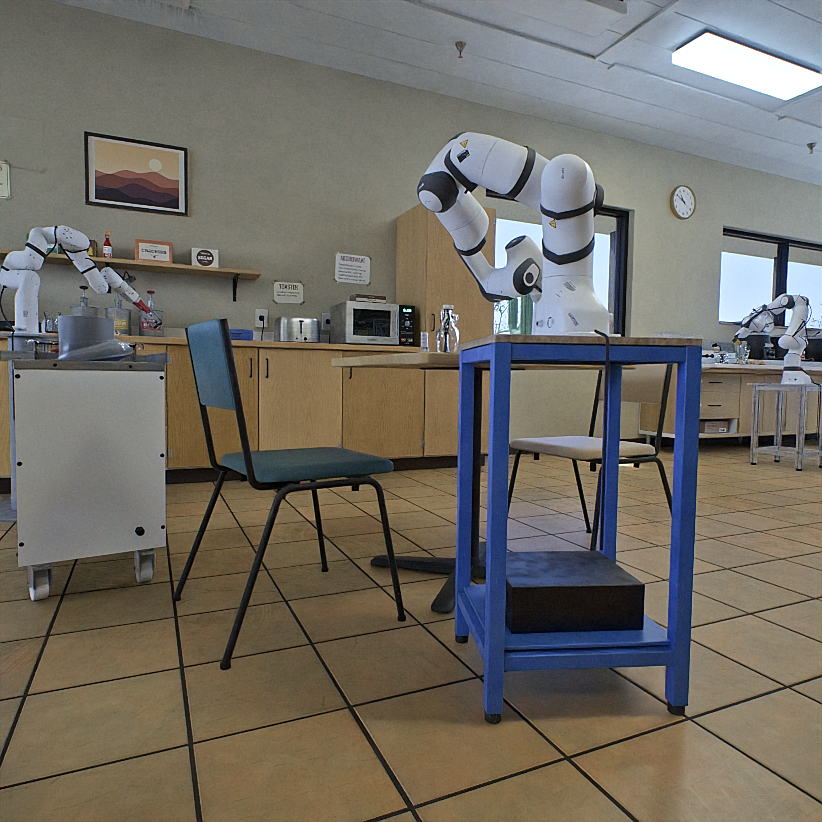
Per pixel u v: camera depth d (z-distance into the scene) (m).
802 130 5.362
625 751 1.076
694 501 1.169
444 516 2.875
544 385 5.363
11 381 2.791
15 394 1.638
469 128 4.900
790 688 1.309
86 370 1.732
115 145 3.817
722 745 1.098
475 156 1.325
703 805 0.942
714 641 1.536
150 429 1.839
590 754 1.066
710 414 5.479
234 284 4.180
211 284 4.121
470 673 1.352
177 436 3.543
